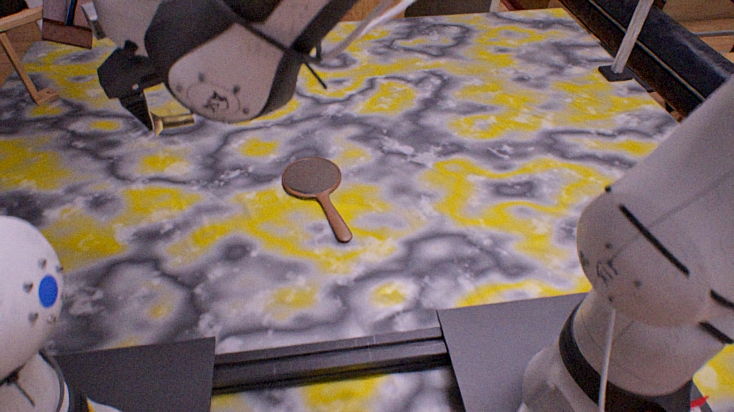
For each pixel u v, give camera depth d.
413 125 1.046
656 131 1.028
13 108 1.098
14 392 0.358
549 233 0.828
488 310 0.669
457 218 0.854
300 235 0.827
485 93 1.133
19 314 0.273
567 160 0.963
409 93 1.134
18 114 1.082
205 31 0.272
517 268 0.776
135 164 0.960
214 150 0.989
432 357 0.636
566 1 2.128
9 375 0.320
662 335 0.393
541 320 0.657
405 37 1.330
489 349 0.628
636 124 1.046
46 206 0.879
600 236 0.304
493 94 1.130
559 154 0.976
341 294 0.743
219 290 0.749
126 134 1.028
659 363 0.405
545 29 1.360
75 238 0.825
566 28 1.364
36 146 1.001
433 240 0.818
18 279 0.274
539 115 1.070
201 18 0.269
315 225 0.843
